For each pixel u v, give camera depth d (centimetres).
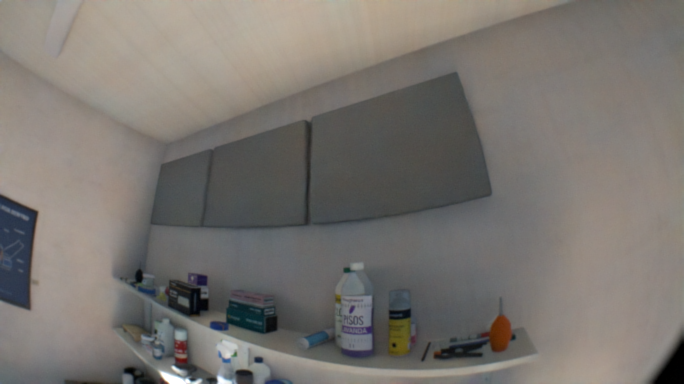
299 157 105.2
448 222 68.8
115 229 131.3
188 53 104.1
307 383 62.1
